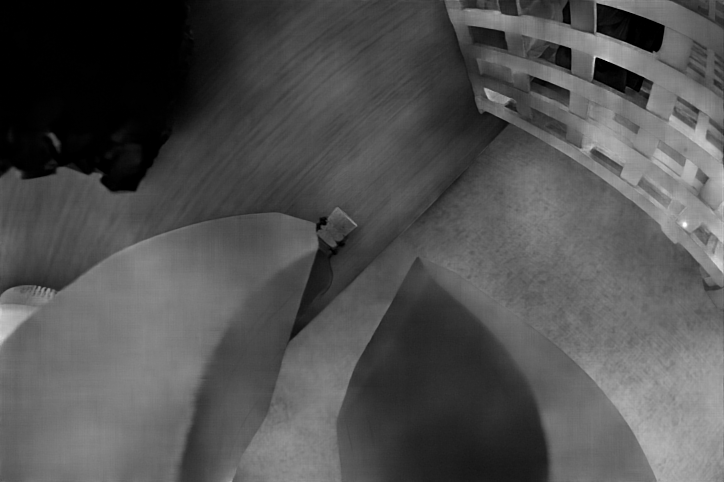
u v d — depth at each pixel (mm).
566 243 144
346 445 69
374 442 56
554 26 65
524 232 163
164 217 99
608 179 96
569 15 116
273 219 58
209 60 75
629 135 110
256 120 99
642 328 97
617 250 122
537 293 142
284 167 120
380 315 191
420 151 163
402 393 53
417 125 148
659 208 72
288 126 109
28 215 56
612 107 68
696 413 51
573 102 87
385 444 51
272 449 178
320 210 149
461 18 103
